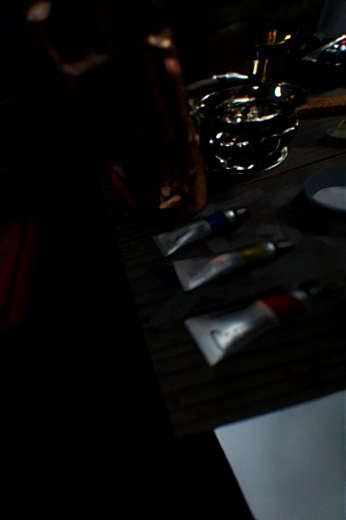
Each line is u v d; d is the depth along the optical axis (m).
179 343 0.133
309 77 0.354
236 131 0.193
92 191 1.631
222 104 0.254
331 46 0.328
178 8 1.202
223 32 1.123
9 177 1.268
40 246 1.366
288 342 0.120
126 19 0.080
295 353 0.116
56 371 0.827
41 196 1.462
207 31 1.101
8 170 1.225
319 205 0.153
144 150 0.127
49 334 0.939
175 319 0.144
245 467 0.163
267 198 0.199
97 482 0.600
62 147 1.858
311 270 0.145
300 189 0.197
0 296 1.154
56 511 0.581
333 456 0.157
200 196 0.185
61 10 0.076
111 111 0.109
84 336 0.895
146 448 0.623
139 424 0.663
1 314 1.070
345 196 0.174
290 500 0.148
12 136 1.091
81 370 0.808
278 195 0.198
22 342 0.943
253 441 0.171
